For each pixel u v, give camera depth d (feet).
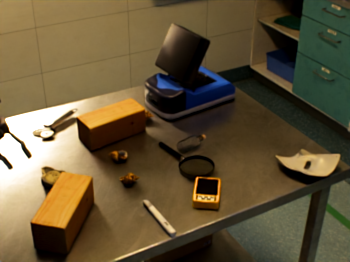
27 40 10.021
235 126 5.781
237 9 12.201
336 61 10.417
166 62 5.906
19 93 10.471
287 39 13.400
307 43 11.033
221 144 5.472
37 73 10.460
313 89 11.256
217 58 12.615
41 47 10.236
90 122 5.274
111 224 4.414
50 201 4.208
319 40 10.686
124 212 4.546
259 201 4.683
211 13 11.887
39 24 9.987
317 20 10.579
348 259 8.046
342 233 8.548
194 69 5.691
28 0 9.652
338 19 10.059
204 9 11.738
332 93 10.766
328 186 5.068
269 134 5.644
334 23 10.183
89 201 4.507
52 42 10.302
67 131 5.673
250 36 12.801
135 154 5.306
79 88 11.114
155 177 4.979
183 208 4.597
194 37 5.624
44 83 10.645
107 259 4.069
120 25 10.878
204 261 7.049
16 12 9.648
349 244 8.328
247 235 8.511
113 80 11.445
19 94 10.482
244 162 5.197
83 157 5.254
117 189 4.819
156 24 11.303
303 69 11.371
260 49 13.098
